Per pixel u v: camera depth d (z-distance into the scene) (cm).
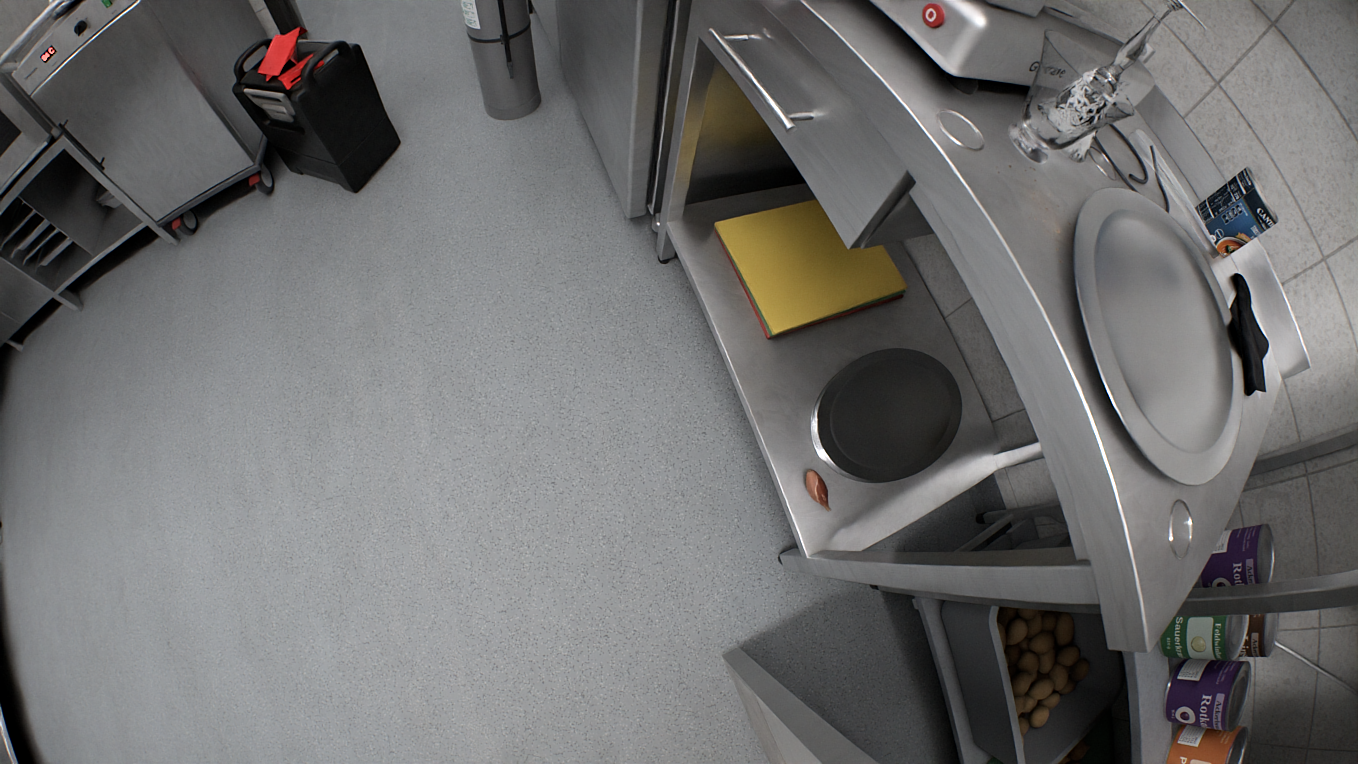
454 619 94.2
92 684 64.8
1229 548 31.4
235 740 73.5
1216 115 27.6
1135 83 30.0
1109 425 21.6
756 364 97.1
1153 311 25.1
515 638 94.1
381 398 109.2
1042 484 86.7
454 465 105.6
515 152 136.8
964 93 30.9
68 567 76.8
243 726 75.7
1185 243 28.6
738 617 99.0
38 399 93.0
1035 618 73.3
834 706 92.4
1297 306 23.2
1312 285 19.9
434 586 96.2
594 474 107.5
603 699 91.0
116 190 83.7
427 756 81.9
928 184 30.1
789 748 56.6
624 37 69.4
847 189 43.0
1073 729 57.1
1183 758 23.2
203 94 79.6
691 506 106.6
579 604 97.8
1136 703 30.7
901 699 92.9
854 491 89.8
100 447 93.4
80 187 85.3
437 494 103.1
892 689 93.8
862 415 92.1
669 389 115.1
